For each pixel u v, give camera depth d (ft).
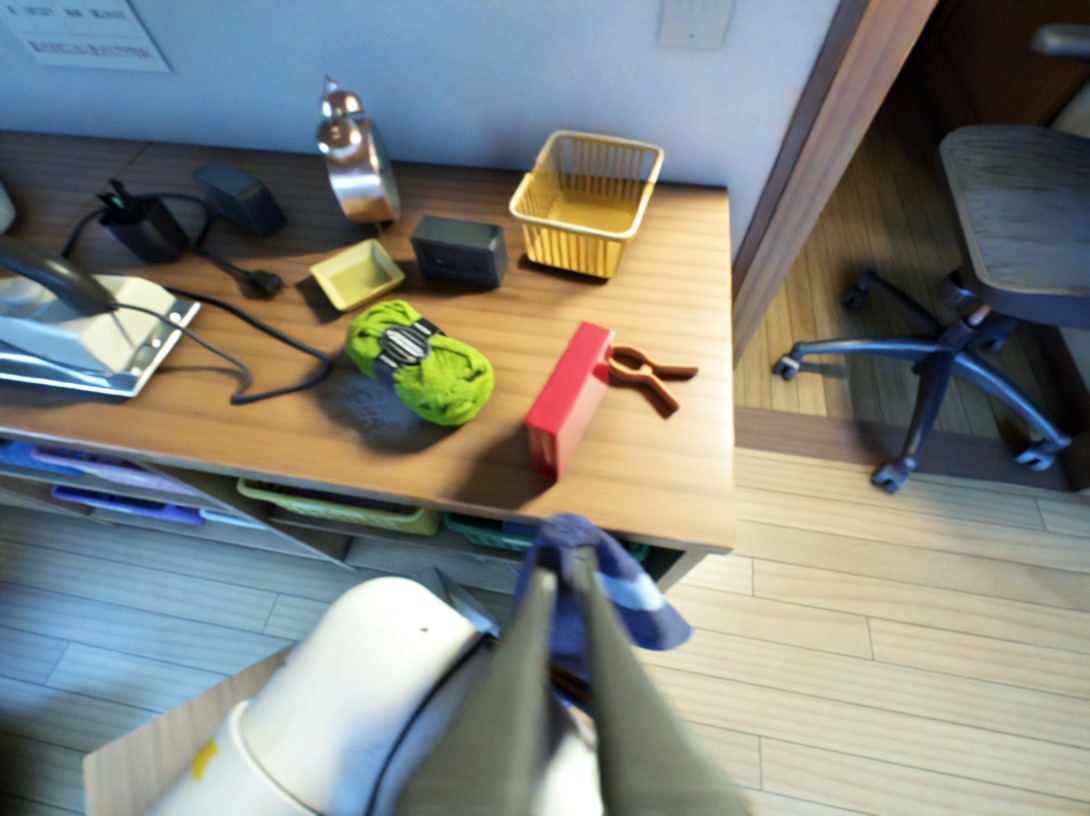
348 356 1.687
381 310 1.551
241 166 2.289
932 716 3.126
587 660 0.358
